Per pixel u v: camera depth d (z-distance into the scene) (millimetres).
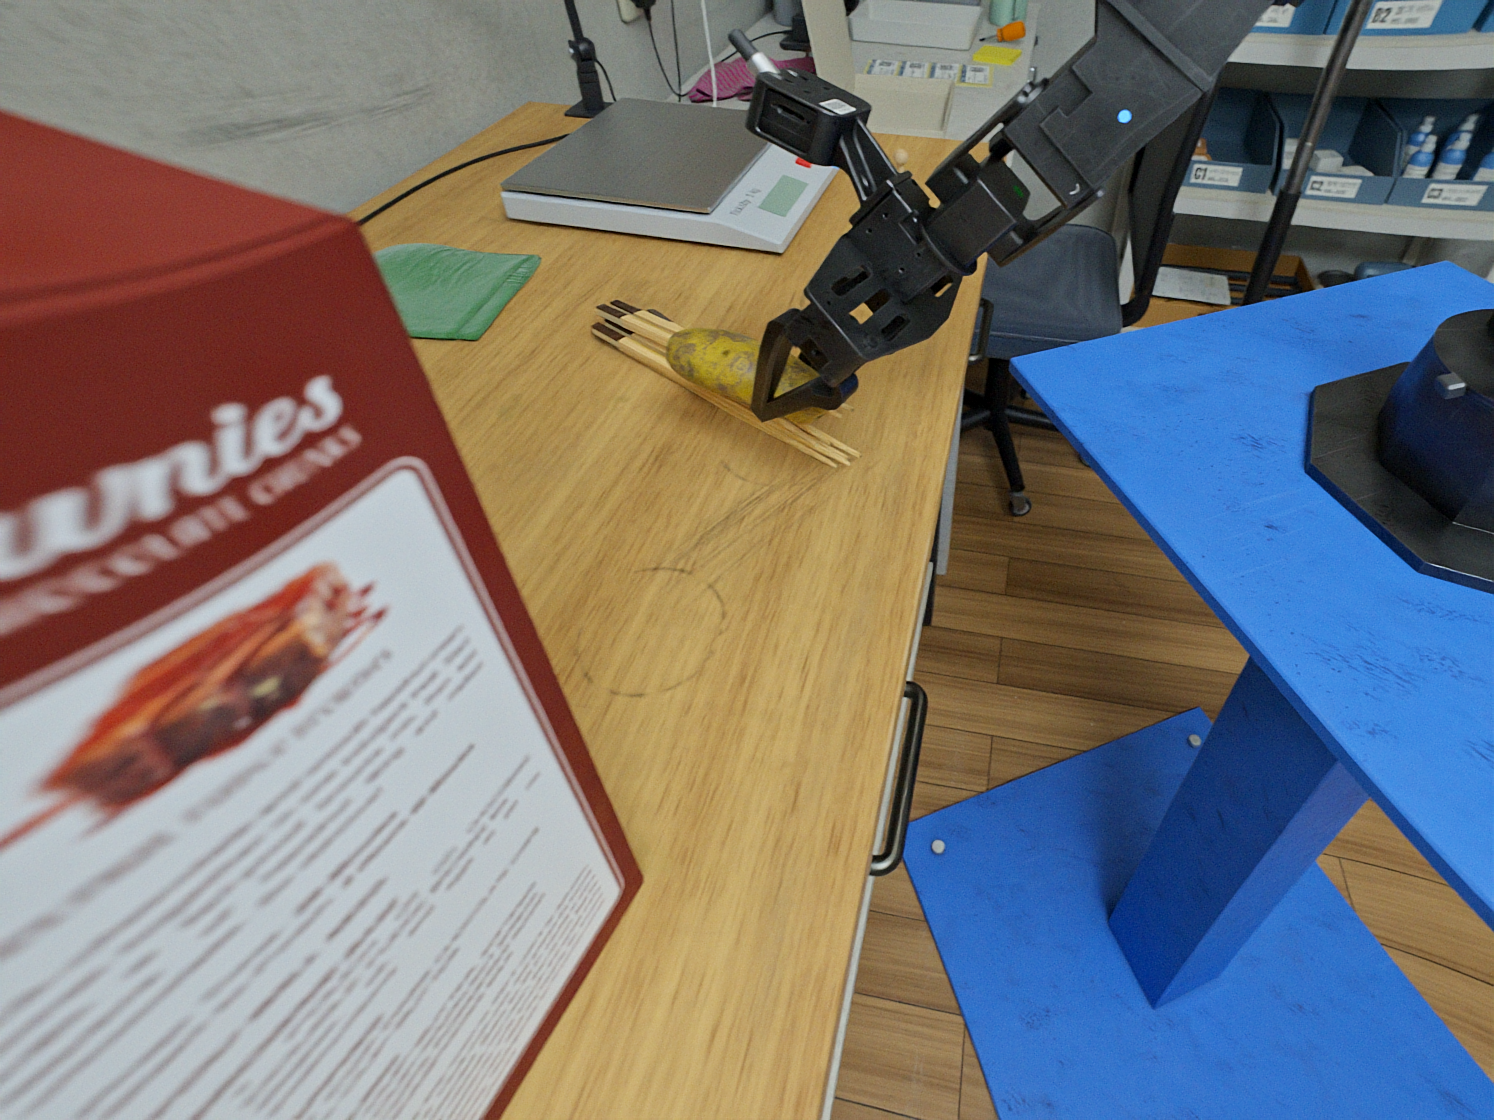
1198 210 1789
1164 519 463
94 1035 151
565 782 244
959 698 1338
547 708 224
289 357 131
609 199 704
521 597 201
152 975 153
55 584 119
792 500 485
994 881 1112
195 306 119
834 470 506
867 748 368
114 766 133
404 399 152
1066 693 1351
